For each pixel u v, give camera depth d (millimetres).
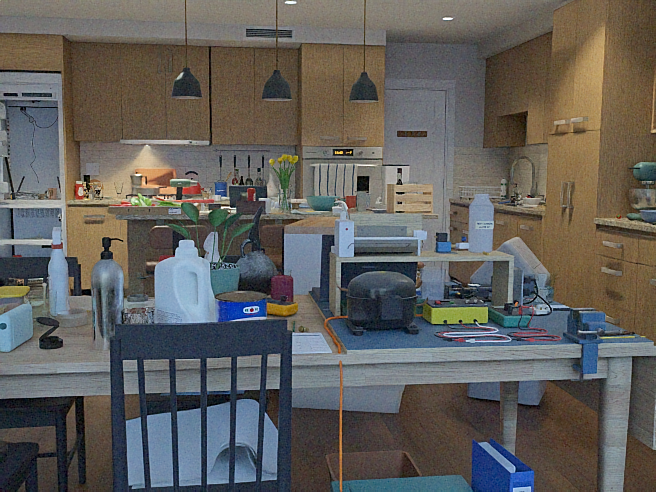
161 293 1967
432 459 3116
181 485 1778
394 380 1944
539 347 1928
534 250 5655
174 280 1927
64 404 2385
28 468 2007
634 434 2094
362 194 5243
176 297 1927
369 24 6620
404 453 2769
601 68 4635
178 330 1596
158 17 6393
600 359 2020
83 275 6723
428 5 5839
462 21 6460
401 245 2258
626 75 4640
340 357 1855
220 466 1872
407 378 1949
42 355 1832
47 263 2767
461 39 7351
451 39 7354
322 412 3703
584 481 2912
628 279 4340
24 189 7103
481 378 1978
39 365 1755
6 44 6429
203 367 1625
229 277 2175
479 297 2574
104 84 6897
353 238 2223
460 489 2404
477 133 7752
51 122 7073
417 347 1882
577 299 4969
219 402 2437
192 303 1971
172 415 1644
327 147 6906
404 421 3581
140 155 7293
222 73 7036
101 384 1839
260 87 7099
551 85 5344
